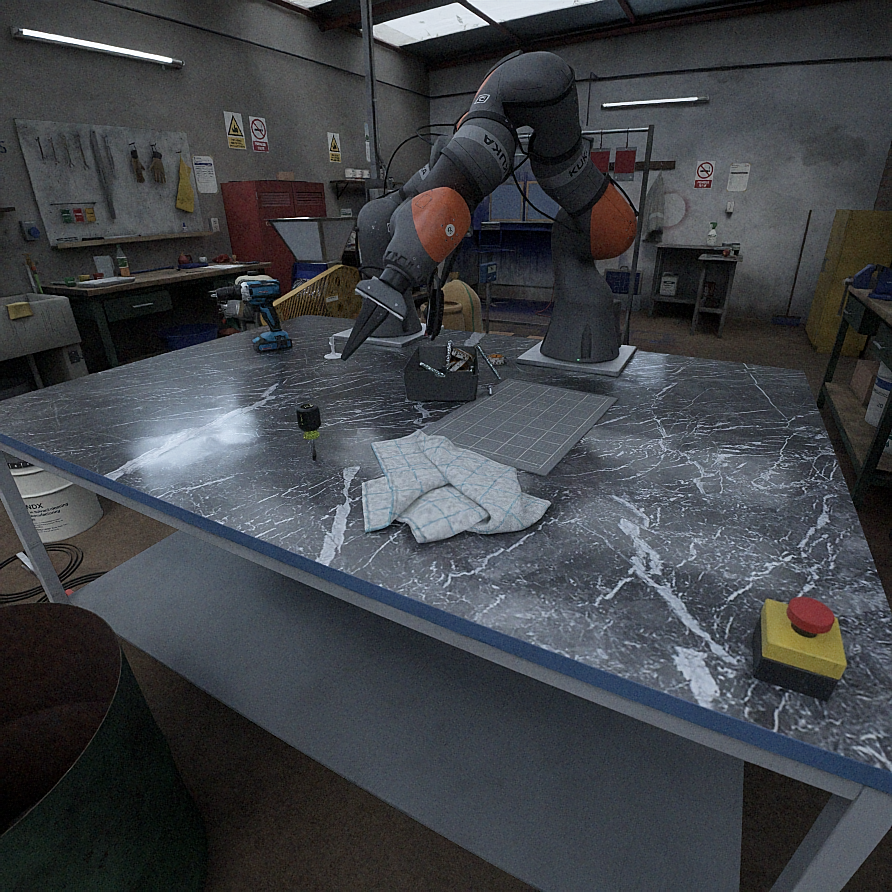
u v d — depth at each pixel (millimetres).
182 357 1620
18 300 3259
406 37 6275
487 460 892
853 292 2841
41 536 2131
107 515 2346
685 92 5588
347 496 827
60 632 1017
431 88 6923
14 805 1115
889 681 484
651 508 782
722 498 804
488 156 1002
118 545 2133
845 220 4334
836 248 4509
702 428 1054
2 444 1135
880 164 5017
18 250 3247
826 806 497
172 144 3983
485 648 599
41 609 988
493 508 720
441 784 1013
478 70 6541
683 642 540
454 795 992
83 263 3624
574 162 1170
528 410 1149
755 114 5363
